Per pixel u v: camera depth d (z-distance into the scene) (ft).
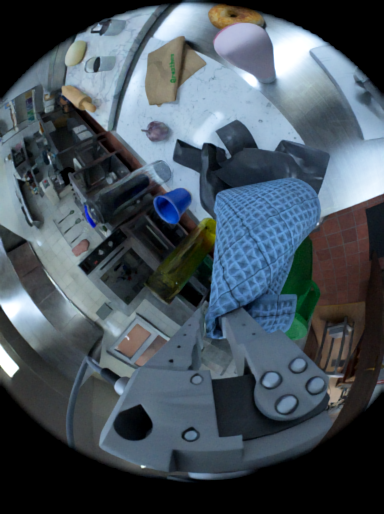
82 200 4.519
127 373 4.762
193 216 1.404
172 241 7.520
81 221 5.646
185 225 6.820
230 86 0.436
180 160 0.920
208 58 0.321
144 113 0.811
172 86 0.514
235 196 0.487
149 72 0.470
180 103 0.644
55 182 3.905
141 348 5.781
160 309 6.715
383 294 1.022
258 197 0.398
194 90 0.536
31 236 3.907
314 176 0.522
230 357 5.576
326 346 6.291
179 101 0.634
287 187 0.363
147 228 5.946
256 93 0.406
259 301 0.309
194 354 0.179
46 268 4.193
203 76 0.437
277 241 0.296
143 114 0.822
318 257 3.522
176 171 1.112
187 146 0.879
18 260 2.890
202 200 0.993
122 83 0.601
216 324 0.304
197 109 0.636
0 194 2.386
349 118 0.190
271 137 0.551
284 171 0.495
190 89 0.538
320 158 0.444
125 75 0.527
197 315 0.286
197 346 0.195
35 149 3.937
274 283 0.463
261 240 0.304
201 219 1.356
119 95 0.721
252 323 0.211
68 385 1.968
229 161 0.588
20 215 3.523
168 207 1.252
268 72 0.220
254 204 0.384
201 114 0.652
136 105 0.771
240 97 0.466
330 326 4.338
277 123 0.475
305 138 0.442
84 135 4.519
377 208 1.355
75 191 4.518
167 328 6.668
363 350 1.236
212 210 0.951
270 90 0.357
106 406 2.333
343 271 3.021
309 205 0.310
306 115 0.351
